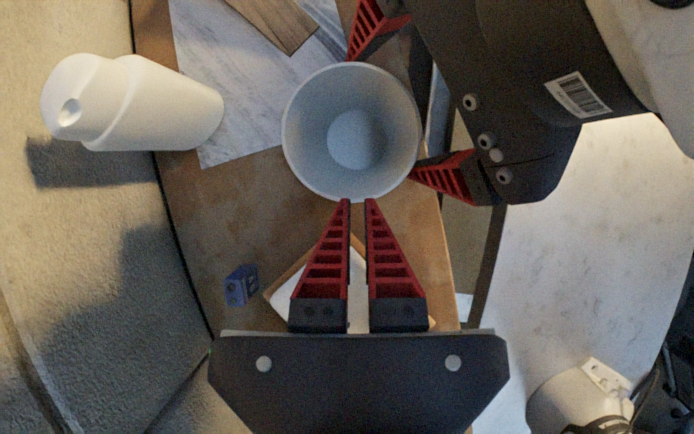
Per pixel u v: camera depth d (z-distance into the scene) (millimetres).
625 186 370
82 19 194
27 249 140
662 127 348
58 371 140
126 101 154
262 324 324
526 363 429
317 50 267
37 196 153
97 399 163
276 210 299
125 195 244
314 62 270
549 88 69
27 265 138
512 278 404
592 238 388
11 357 110
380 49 266
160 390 227
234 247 308
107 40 230
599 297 404
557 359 427
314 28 259
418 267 304
